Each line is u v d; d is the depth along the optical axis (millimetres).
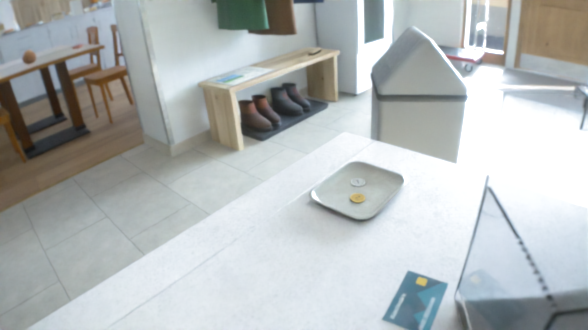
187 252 495
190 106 2446
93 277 1463
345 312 385
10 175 2457
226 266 466
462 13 3980
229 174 2172
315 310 392
